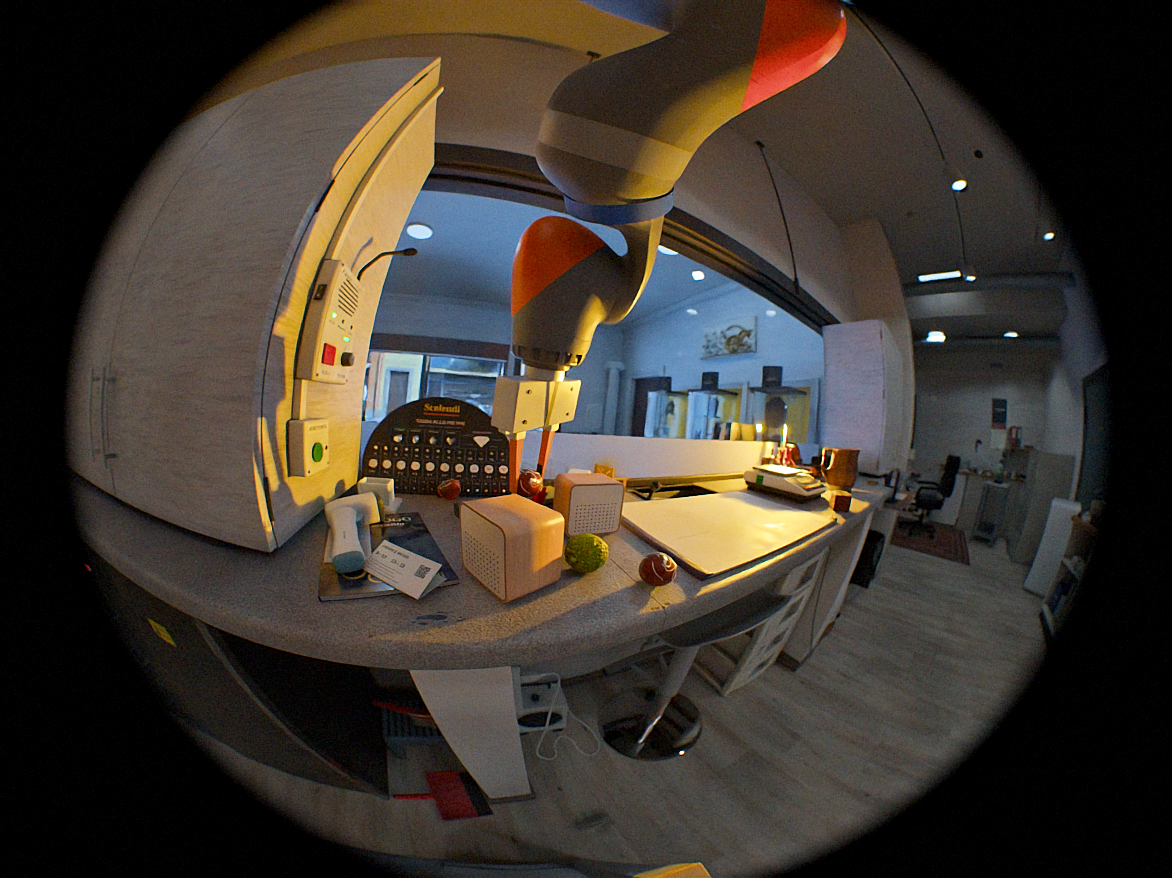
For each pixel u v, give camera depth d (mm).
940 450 2382
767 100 667
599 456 825
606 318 346
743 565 361
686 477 932
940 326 1736
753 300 2890
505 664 196
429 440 602
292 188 139
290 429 246
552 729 591
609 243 2660
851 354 1213
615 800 275
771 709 587
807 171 1171
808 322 1442
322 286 248
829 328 1335
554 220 269
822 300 1357
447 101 456
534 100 577
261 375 181
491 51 413
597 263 284
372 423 580
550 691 650
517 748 248
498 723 234
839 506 592
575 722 643
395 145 247
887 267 1333
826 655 808
